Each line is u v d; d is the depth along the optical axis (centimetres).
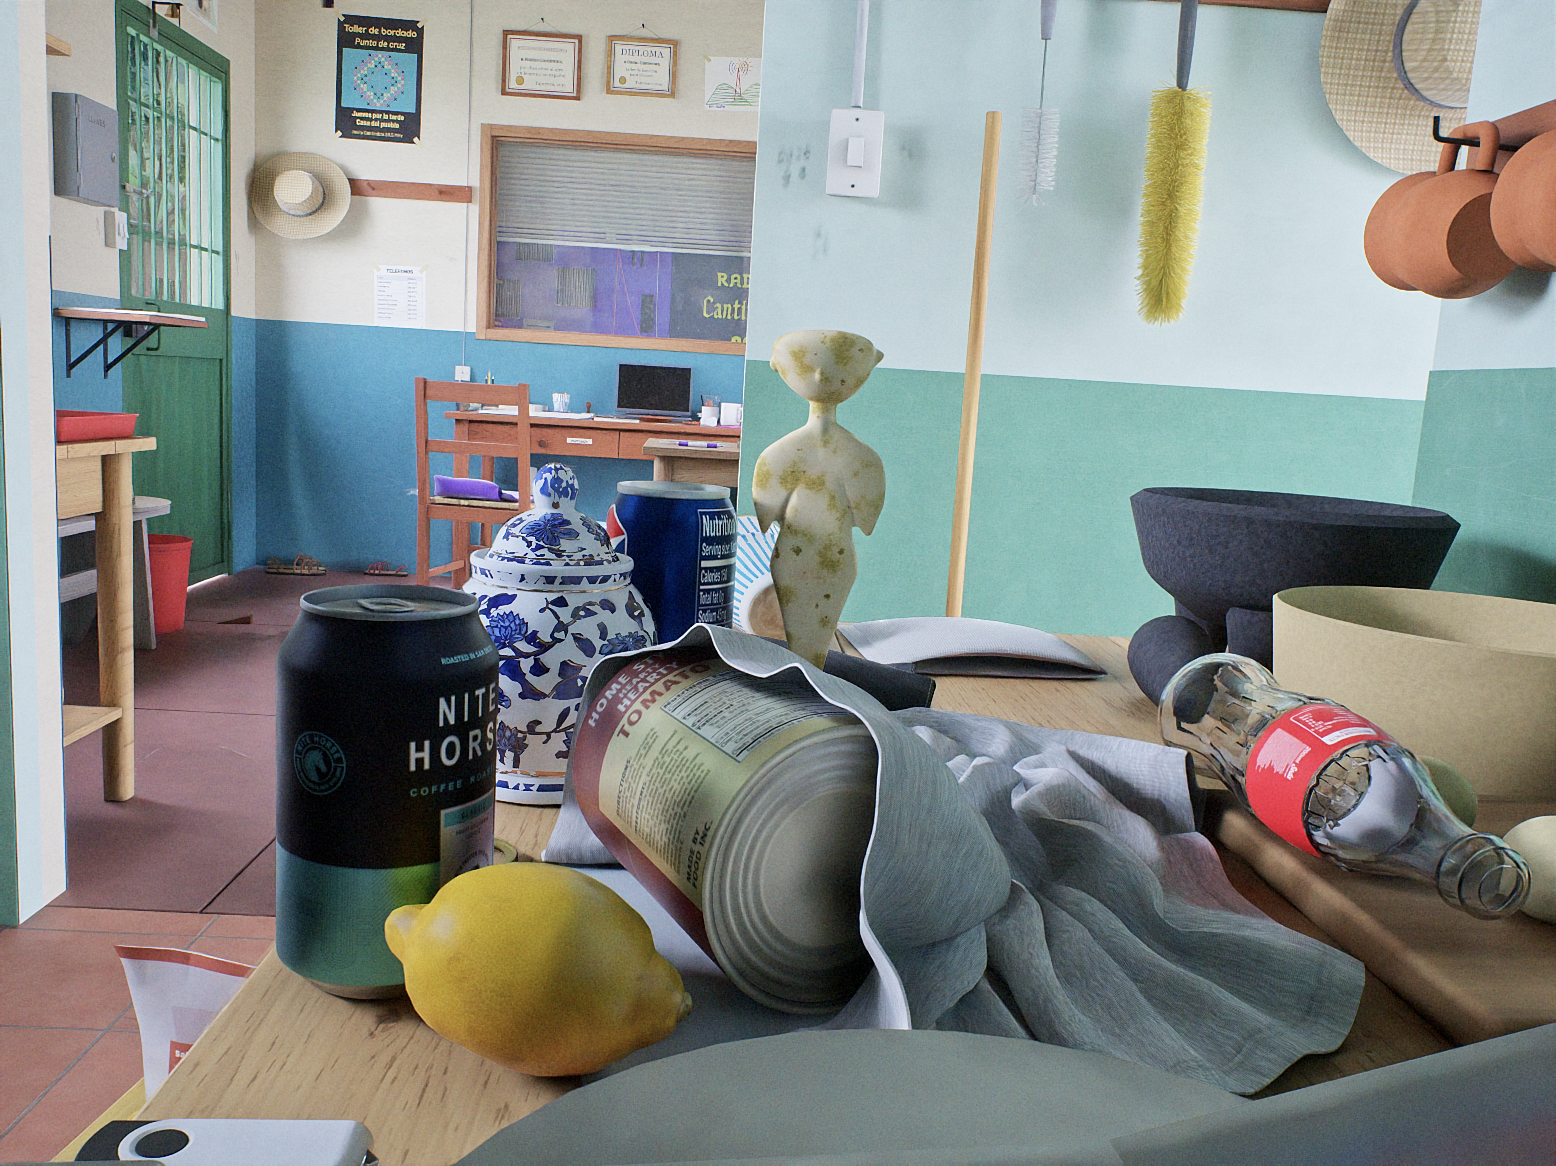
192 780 276.8
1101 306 191.9
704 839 32.7
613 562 51.3
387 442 562.6
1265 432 195.3
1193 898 43.9
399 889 32.9
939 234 189.7
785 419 193.2
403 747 32.3
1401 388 195.0
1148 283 185.8
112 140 403.8
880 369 192.4
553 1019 28.9
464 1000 29.2
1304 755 43.4
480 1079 30.7
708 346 558.7
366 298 553.1
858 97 184.9
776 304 190.7
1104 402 194.0
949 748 50.7
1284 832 44.4
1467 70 175.3
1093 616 199.0
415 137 543.3
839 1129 22.2
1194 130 183.1
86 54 401.3
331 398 559.1
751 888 33.4
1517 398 83.9
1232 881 46.7
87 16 400.7
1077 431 194.5
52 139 384.4
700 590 56.0
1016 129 187.7
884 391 192.9
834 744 33.8
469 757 33.6
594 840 44.4
